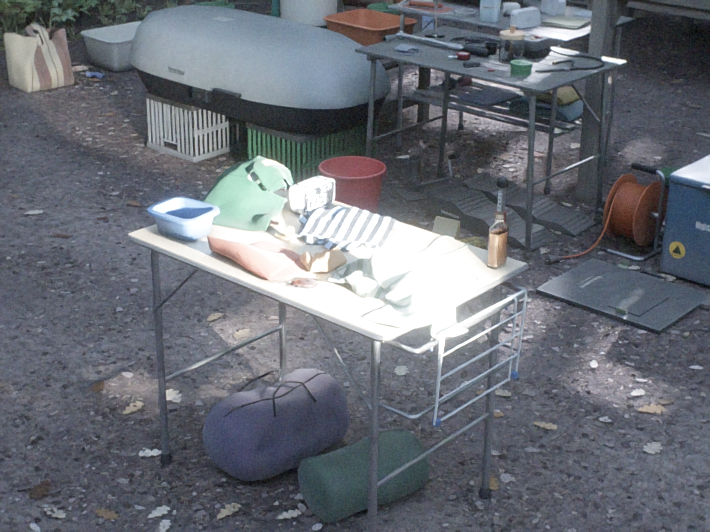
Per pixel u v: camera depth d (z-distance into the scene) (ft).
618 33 19.009
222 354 11.965
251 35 18.670
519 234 16.833
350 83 17.877
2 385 13.113
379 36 20.232
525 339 14.239
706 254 15.443
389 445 11.122
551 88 15.505
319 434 11.673
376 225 10.941
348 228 10.841
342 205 11.619
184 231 10.692
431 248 10.687
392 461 11.045
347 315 9.458
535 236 16.881
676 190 15.463
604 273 15.855
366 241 10.651
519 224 17.180
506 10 18.858
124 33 25.940
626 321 14.650
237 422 11.223
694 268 15.613
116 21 28.495
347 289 9.893
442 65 16.442
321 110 17.837
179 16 19.779
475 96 20.064
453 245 10.754
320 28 19.259
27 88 23.417
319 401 11.716
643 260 16.353
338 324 9.391
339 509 10.730
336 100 17.749
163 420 11.594
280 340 12.589
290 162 19.716
